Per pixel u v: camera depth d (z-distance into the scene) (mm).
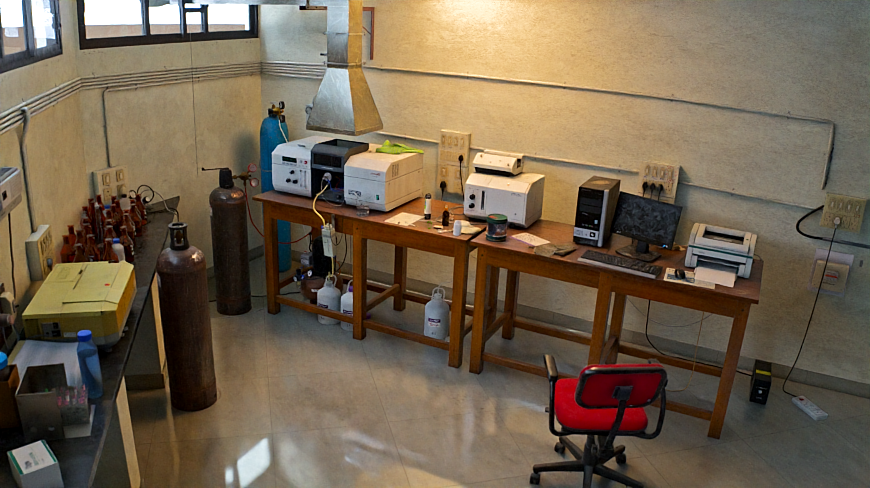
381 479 3370
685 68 4213
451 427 3826
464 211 4478
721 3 4005
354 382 4234
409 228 4285
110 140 4503
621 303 4409
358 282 4620
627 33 4313
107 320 2782
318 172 4785
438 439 3713
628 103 4438
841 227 3986
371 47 5147
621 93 4441
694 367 4318
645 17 4234
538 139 4791
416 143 5239
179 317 3627
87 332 2468
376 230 4431
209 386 3854
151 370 3990
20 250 3042
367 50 5204
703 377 4453
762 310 4407
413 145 5256
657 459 3600
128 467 2843
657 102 4352
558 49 4546
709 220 4409
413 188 4823
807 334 4310
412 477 3397
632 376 2850
